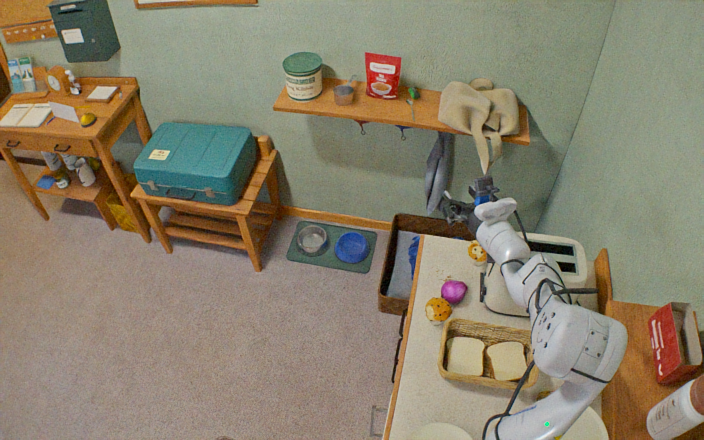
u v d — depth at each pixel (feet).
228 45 6.242
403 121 5.754
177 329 7.388
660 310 2.355
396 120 5.766
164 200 6.979
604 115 4.903
